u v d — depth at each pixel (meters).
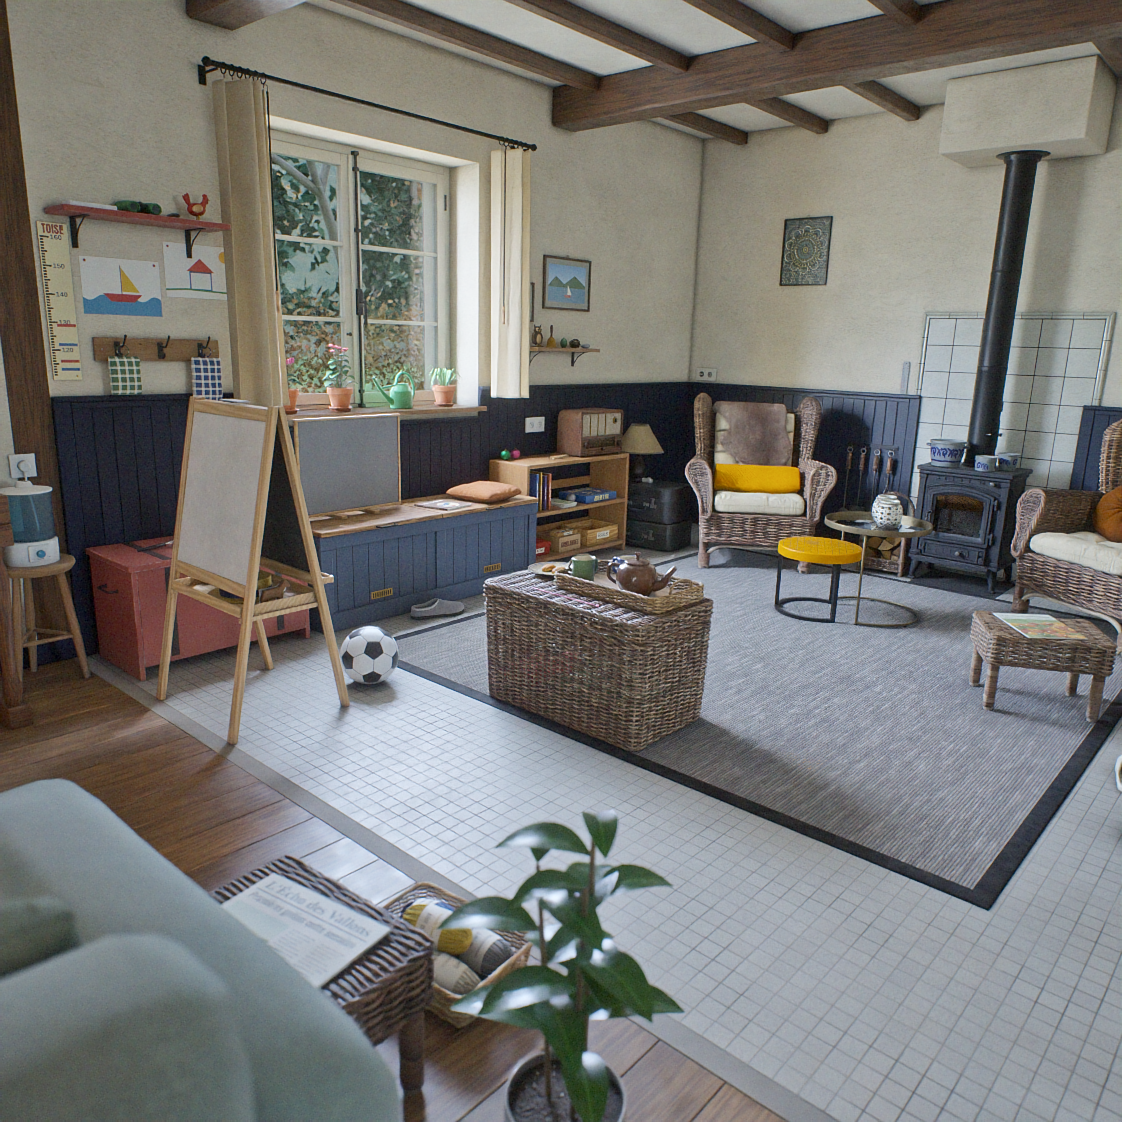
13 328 3.160
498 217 4.635
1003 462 4.809
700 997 1.779
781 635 4.024
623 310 5.708
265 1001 0.884
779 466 5.322
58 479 3.362
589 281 5.392
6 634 2.815
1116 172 4.513
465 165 4.670
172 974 0.639
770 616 4.304
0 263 3.095
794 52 3.960
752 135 5.785
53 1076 0.552
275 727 2.945
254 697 3.183
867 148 5.313
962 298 5.096
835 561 4.153
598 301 5.509
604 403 5.700
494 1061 1.606
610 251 5.509
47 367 3.266
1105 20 3.191
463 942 1.755
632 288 5.736
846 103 5.052
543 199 4.999
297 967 1.392
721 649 3.814
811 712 3.179
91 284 3.326
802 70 3.949
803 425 5.487
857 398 5.575
